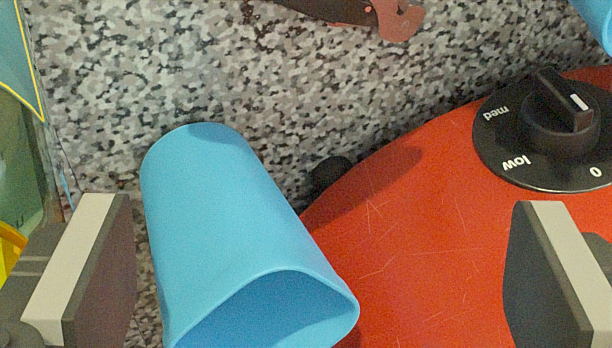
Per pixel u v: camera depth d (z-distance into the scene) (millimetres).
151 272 422
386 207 374
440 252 349
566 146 355
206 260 305
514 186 356
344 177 400
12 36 212
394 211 371
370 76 385
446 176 370
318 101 385
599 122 359
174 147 352
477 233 347
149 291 431
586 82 396
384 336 346
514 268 139
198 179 333
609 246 131
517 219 138
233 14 338
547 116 360
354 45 370
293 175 411
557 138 354
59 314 108
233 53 351
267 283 360
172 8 327
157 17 327
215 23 338
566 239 125
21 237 168
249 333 352
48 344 109
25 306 116
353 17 344
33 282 122
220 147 348
